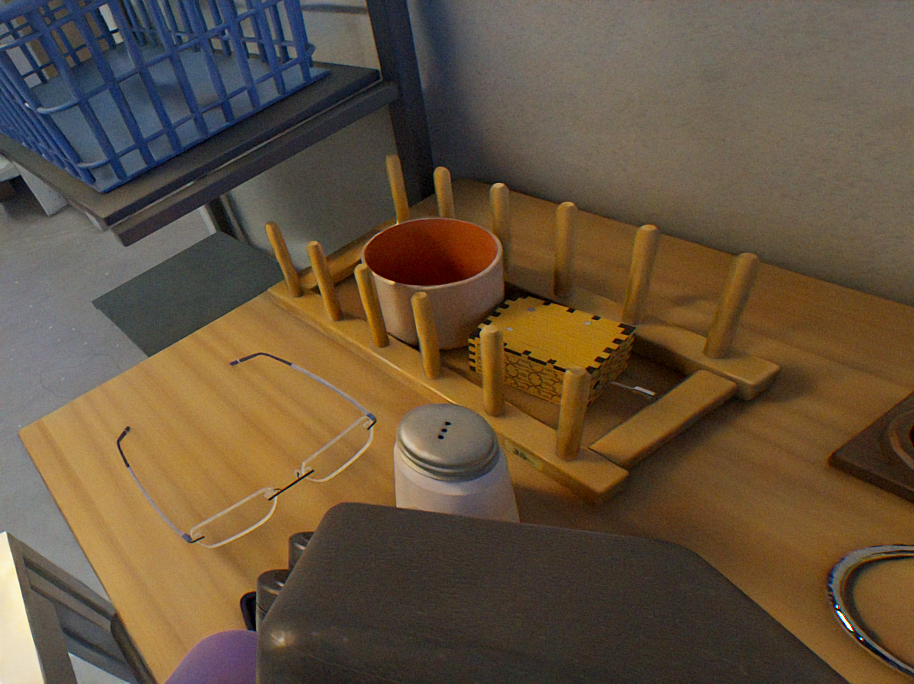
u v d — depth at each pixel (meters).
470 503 0.263
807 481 0.266
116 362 1.691
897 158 0.276
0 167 2.381
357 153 0.667
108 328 1.823
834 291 0.327
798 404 0.292
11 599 0.368
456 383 0.365
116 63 0.768
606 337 0.327
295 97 0.511
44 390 1.715
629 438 0.301
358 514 0.060
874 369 0.289
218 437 0.426
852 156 0.292
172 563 0.365
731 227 0.371
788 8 0.276
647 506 0.287
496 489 0.260
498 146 0.493
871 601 0.225
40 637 0.349
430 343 0.349
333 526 0.057
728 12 0.298
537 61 0.411
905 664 0.205
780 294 0.340
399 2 0.445
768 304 0.338
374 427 0.384
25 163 0.630
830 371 0.297
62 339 1.867
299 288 0.472
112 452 0.452
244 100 0.533
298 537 0.132
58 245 2.334
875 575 0.230
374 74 0.495
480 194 0.513
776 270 0.352
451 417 0.265
